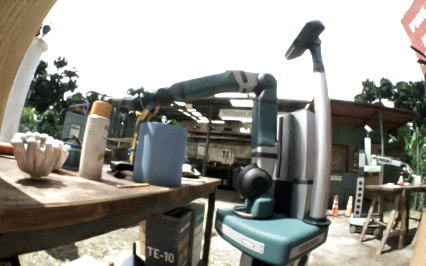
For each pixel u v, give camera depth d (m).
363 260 1.134
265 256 0.328
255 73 0.550
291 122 0.565
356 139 4.334
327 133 0.442
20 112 1.097
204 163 4.809
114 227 0.276
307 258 0.471
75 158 0.433
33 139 0.183
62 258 0.784
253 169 0.500
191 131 8.223
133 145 2.200
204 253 0.980
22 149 0.165
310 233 0.358
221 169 7.014
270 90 0.539
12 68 0.125
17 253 0.084
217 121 7.134
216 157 7.787
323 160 0.434
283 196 0.537
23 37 0.123
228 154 7.683
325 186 0.419
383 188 1.390
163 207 0.464
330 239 1.871
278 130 0.615
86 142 0.360
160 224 0.676
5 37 0.086
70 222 0.165
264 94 0.536
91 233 0.220
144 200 0.340
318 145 0.454
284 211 0.518
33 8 0.112
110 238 1.409
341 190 4.198
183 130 0.551
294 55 0.565
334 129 4.564
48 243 0.137
